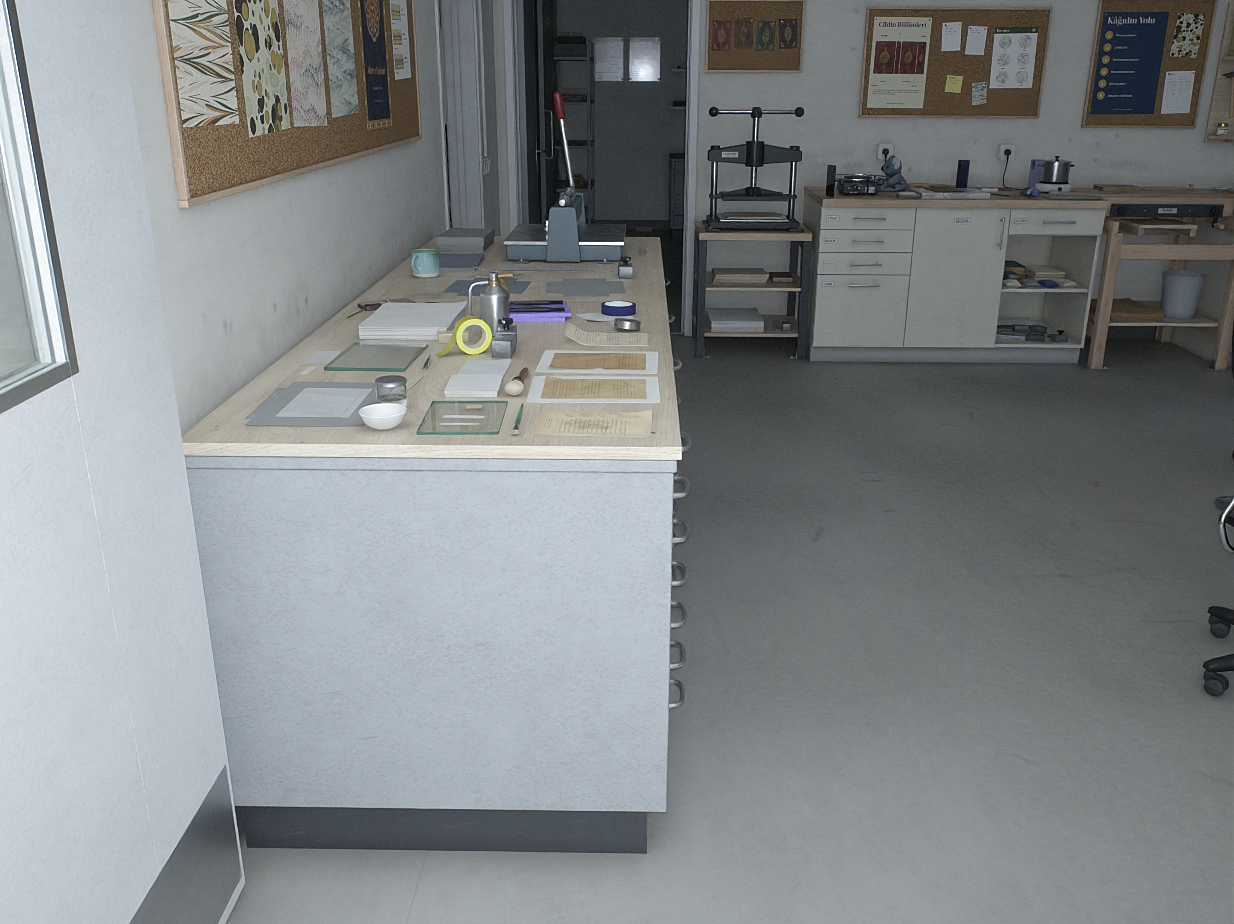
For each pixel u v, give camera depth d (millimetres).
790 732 2666
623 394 2222
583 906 2106
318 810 2225
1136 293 6563
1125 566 3573
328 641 2067
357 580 2022
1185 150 6275
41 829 1407
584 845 2244
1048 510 4031
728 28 6083
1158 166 6308
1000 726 2693
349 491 1961
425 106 4220
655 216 11164
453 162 5626
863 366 6009
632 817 2218
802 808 2390
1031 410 5232
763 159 6017
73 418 1477
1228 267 5942
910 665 2970
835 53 6130
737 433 4881
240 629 2062
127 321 1630
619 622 2042
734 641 3092
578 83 10735
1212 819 2359
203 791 1933
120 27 1600
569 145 9920
